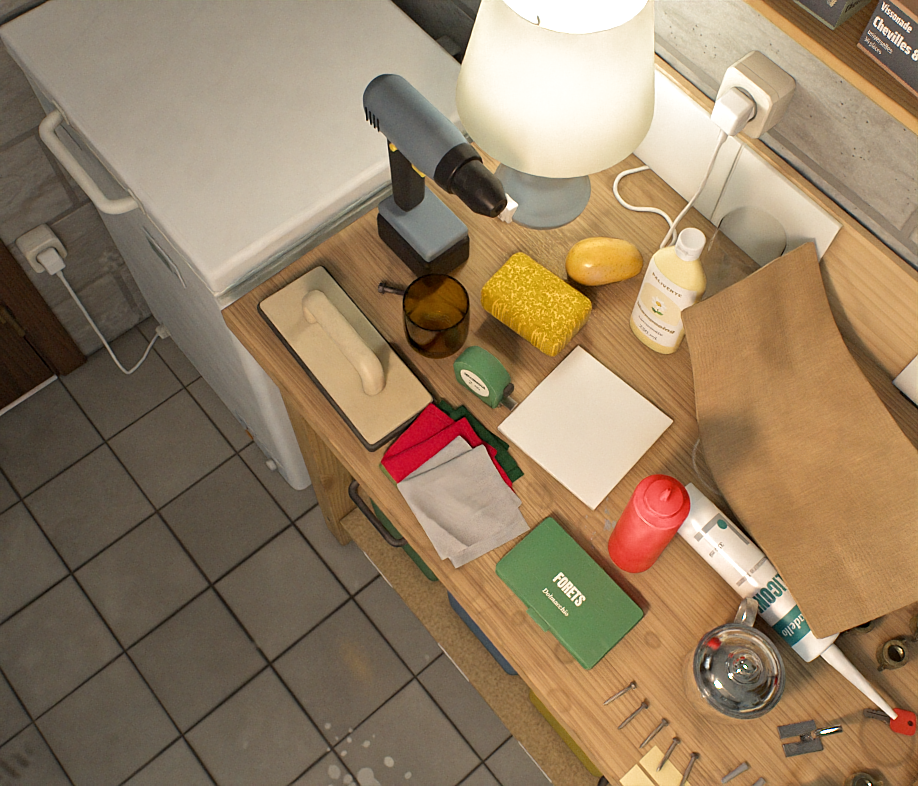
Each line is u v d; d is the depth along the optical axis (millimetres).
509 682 1697
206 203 1279
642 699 992
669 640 1019
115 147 1315
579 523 1071
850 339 1174
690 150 1190
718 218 1227
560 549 1037
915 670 1011
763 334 1063
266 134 1331
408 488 1052
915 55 772
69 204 1772
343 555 1951
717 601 1037
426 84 1375
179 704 1822
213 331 1513
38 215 1741
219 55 1390
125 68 1375
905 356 1115
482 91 1022
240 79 1372
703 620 1028
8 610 1889
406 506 1075
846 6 803
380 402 1109
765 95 1013
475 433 1107
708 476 1098
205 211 1274
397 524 1077
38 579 1917
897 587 1005
